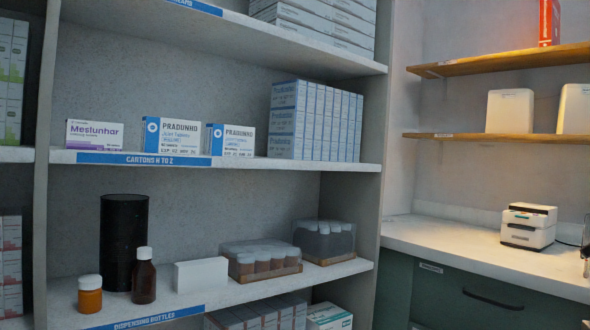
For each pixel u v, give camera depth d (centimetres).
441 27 158.6
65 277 72.9
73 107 73.0
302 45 81.4
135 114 81.9
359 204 109.0
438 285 100.3
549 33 108.9
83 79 73.9
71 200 73.8
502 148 136.3
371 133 106.4
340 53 88.8
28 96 67.2
